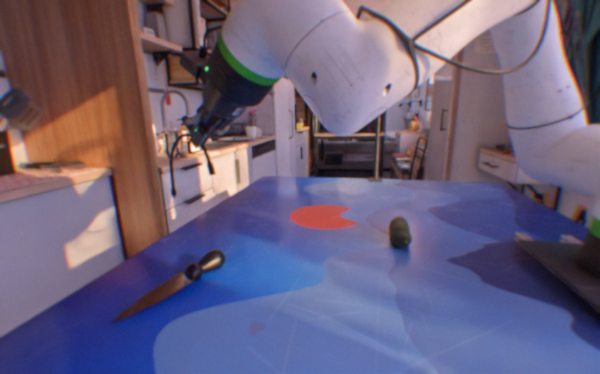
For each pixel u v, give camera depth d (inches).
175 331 17.20
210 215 37.14
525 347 15.49
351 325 17.37
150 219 44.99
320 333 16.79
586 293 18.19
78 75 41.61
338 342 16.10
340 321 17.72
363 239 29.12
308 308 18.97
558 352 15.12
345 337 16.45
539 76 21.76
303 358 15.10
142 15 71.09
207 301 19.92
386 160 218.47
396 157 167.51
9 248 31.95
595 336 16.13
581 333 16.36
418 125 182.63
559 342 15.77
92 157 44.47
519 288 20.60
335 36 12.20
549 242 25.23
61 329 17.57
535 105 22.50
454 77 77.11
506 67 23.13
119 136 42.61
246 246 28.14
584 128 21.75
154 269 24.26
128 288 21.64
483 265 23.75
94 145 43.88
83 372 14.56
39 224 34.89
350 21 12.59
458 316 17.93
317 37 12.27
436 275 22.46
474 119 78.41
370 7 117.76
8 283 31.95
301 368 14.51
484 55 74.51
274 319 18.02
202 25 83.97
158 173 44.27
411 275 22.53
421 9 12.21
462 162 81.56
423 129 188.80
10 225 31.97
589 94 48.46
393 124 263.16
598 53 46.96
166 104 80.85
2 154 39.34
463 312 18.28
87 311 19.16
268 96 101.67
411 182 52.11
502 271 22.81
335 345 15.90
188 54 18.76
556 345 15.57
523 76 22.32
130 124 41.76
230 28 14.44
